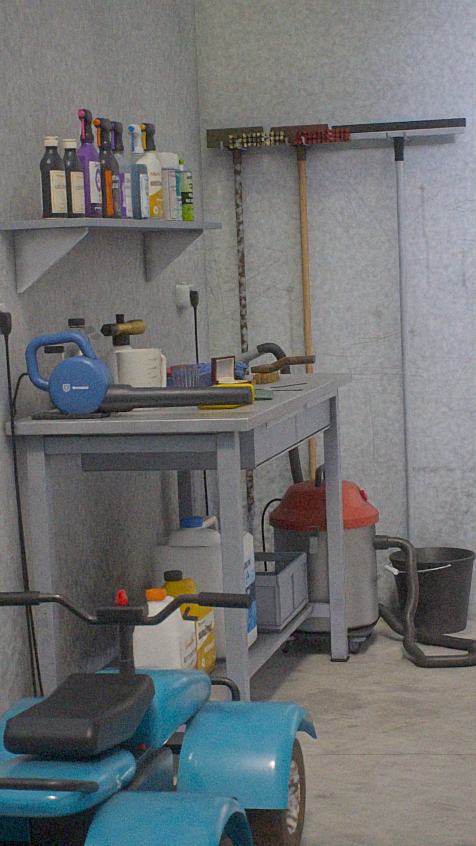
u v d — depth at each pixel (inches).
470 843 144.45
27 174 169.04
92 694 128.18
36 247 164.65
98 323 189.56
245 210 232.92
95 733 118.88
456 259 226.86
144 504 205.16
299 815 143.99
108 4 195.02
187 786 136.09
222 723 139.06
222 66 231.53
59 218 162.83
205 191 233.95
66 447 161.72
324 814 153.48
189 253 226.75
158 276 212.55
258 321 234.15
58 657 165.01
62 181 163.20
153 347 209.93
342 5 226.83
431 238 227.35
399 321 229.55
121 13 199.70
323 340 232.29
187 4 227.93
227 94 231.78
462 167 225.39
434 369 229.13
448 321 228.00
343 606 209.44
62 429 160.16
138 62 205.92
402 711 186.53
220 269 234.63
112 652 192.35
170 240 206.17
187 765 136.79
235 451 157.74
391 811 153.52
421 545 232.12
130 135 187.73
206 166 233.54
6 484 162.21
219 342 235.77
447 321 228.03
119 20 198.91
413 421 230.56
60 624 176.01
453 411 229.13
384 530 233.11
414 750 171.86
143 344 205.90
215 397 159.47
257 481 236.62
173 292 218.97
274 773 134.94
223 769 135.96
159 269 206.88
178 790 136.19
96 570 187.43
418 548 231.12
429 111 225.62
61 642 176.20
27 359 163.90
